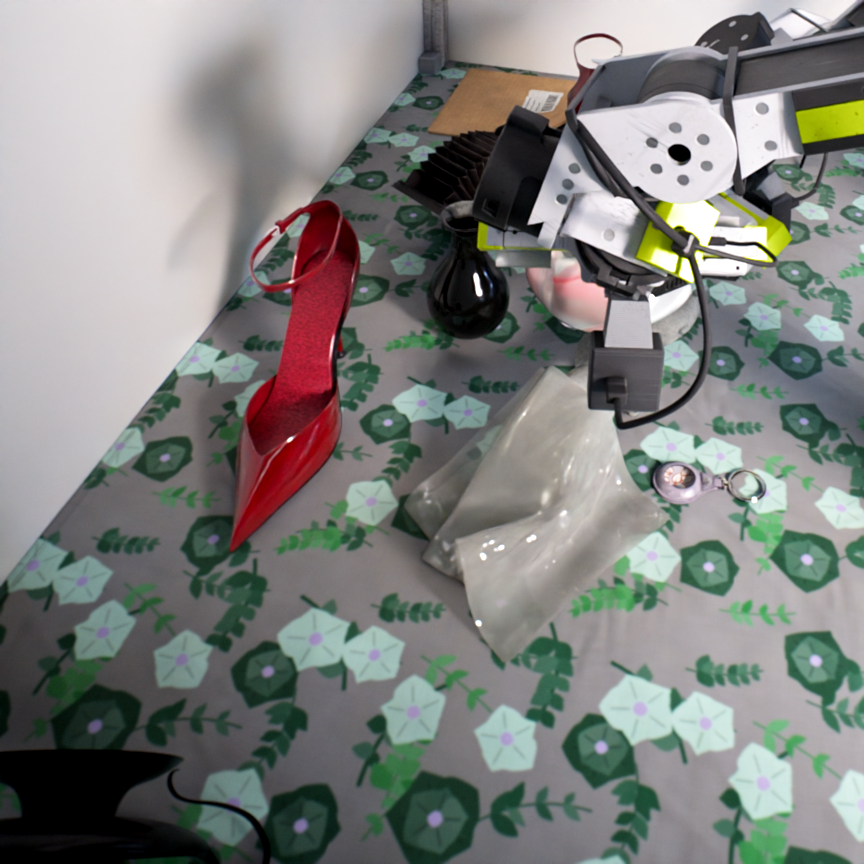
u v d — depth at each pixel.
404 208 0.985
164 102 0.680
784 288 0.898
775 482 0.678
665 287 0.660
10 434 0.550
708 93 0.399
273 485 0.618
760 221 0.645
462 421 0.715
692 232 0.423
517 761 0.486
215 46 0.743
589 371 0.496
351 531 0.615
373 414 0.715
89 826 0.346
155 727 0.485
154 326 0.705
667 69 0.425
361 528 0.618
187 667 0.518
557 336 0.814
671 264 0.428
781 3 1.215
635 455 0.694
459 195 0.882
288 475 0.629
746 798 0.474
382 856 0.437
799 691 0.531
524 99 1.239
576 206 0.447
